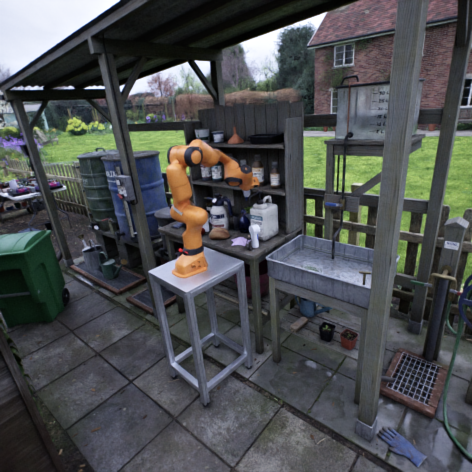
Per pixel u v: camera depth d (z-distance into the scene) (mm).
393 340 2432
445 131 1914
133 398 2125
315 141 14112
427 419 1827
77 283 3677
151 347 2575
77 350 2610
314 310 2269
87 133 22178
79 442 1865
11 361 1292
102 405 2092
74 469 1726
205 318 2868
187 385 2192
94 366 2427
